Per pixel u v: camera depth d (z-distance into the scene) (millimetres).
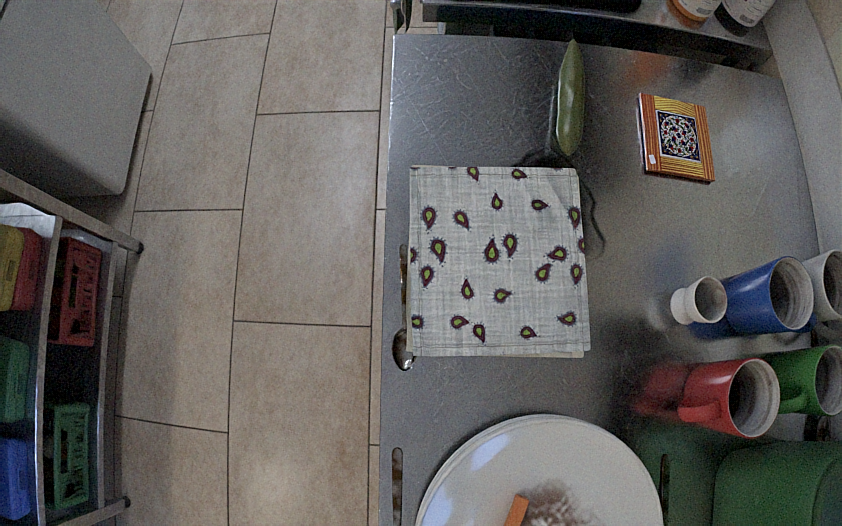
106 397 1347
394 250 516
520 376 485
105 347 1226
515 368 487
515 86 559
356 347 1381
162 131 1552
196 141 1538
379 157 1509
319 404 1345
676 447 462
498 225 517
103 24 1222
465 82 560
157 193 1499
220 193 1493
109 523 1252
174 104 1575
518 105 553
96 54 1213
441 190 528
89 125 1227
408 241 518
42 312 951
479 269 508
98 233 1197
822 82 478
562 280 504
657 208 523
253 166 1511
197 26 1654
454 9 601
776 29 563
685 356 484
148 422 1332
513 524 396
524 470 416
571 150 505
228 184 1499
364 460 1309
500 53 570
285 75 1586
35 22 910
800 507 290
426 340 489
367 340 1385
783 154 539
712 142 542
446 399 481
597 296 502
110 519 1255
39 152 1074
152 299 1419
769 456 381
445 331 494
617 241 515
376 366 1368
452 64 566
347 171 1500
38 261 968
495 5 589
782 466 344
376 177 1497
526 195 525
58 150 1098
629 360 486
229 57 1612
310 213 1472
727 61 664
